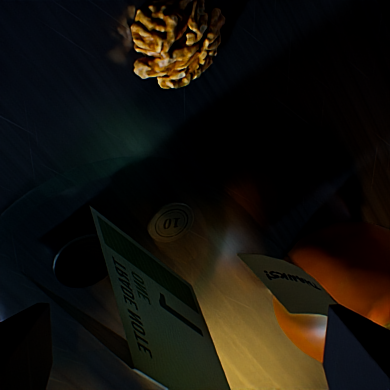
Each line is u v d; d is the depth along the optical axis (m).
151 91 0.297
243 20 0.297
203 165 0.325
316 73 0.324
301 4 0.303
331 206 0.368
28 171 0.293
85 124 0.293
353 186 0.366
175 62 0.281
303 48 0.315
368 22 0.321
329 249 0.342
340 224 0.356
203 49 0.281
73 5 0.267
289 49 0.312
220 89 0.309
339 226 0.353
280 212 0.356
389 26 0.326
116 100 0.293
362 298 0.334
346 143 0.351
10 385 0.099
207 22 0.283
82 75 0.282
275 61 0.312
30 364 0.107
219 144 0.323
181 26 0.277
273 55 0.310
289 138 0.336
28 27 0.265
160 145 0.311
